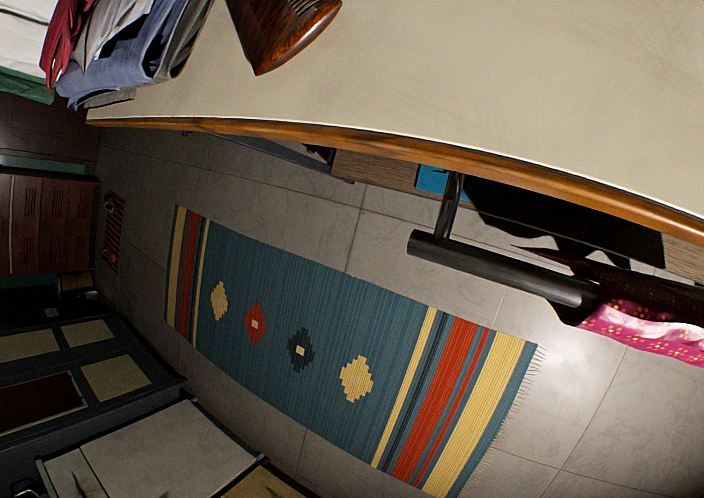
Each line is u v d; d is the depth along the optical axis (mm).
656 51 63
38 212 1452
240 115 139
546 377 693
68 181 1621
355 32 111
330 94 116
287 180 1040
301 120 122
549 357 692
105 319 1495
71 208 1694
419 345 845
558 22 77
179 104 165
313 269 994
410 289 859
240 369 1171
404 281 866
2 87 501
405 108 103
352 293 934
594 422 623
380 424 900
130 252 1627
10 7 201
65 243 1704
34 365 880
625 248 489
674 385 523
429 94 99
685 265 425
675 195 65
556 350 684
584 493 611
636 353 584
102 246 1895
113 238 1759
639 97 68
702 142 59
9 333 939
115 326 1480
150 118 185
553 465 665
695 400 487
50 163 1634
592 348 641
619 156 73
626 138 71
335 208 958
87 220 1843
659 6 59
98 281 1971
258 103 133
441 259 189
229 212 1173
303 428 1043
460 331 794
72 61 154
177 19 144
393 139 105
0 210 1184
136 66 133
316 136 120
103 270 1897
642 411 561
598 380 628
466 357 787
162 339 1471
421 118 101
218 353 1231
